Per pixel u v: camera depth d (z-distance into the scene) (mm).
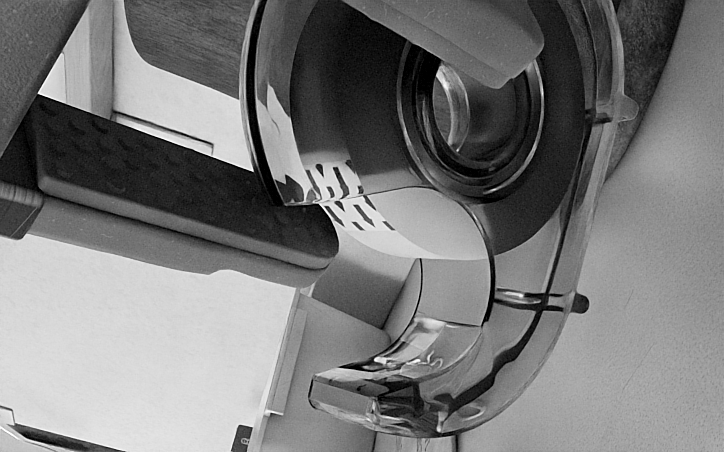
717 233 236
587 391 295
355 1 121
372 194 154
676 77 293
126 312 914
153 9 292
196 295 872
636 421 253
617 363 277
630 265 288
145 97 665
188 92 656
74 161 136
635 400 257
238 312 888
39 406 1120
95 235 143
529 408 350
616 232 309
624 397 265
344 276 785
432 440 485
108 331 949
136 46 312
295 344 697
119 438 1169
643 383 255
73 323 945
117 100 671
